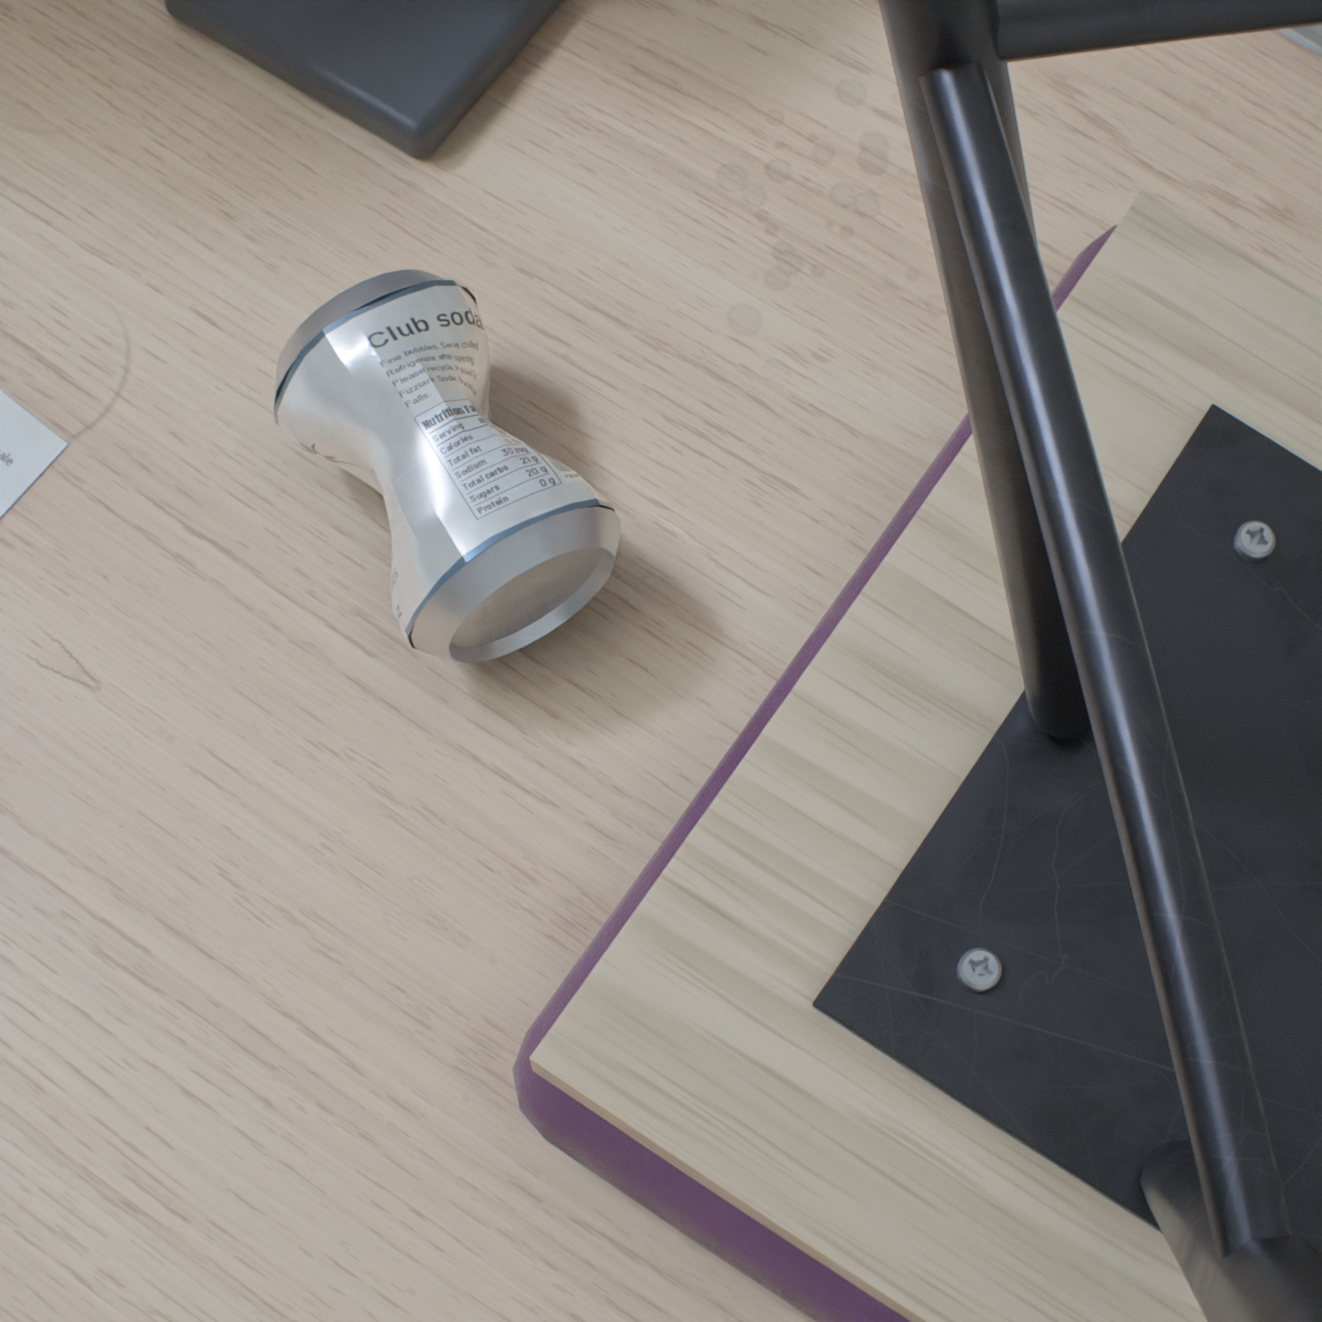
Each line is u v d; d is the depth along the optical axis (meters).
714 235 0.772
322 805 0.709
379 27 0.778
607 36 0.797
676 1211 0.638
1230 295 0.698
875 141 0.784
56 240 0.772
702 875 0.641
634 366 0.756
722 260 0.769
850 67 0.794
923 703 0.657
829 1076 0.623
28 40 0.798
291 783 0.712
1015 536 0.559
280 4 0.781
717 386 0.754
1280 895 0.635
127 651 0.725
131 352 0.758
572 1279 0.664
